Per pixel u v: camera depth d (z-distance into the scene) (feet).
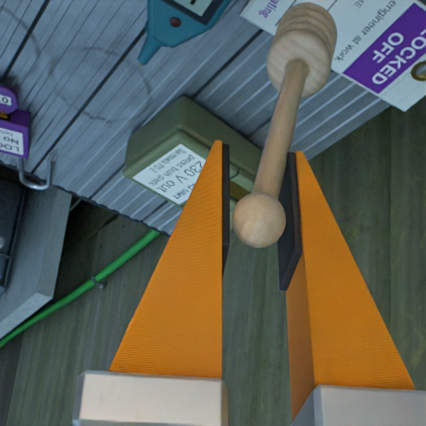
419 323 1.892
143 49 1.379
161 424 0.364
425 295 1.904
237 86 1.537
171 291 0.420
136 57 1.469
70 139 1.769
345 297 0.445
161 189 1.737
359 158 2.335
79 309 4.398
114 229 4.256
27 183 1.937
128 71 1.508
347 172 2.362
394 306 1.978
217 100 1.588
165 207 2.079
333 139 1.700
